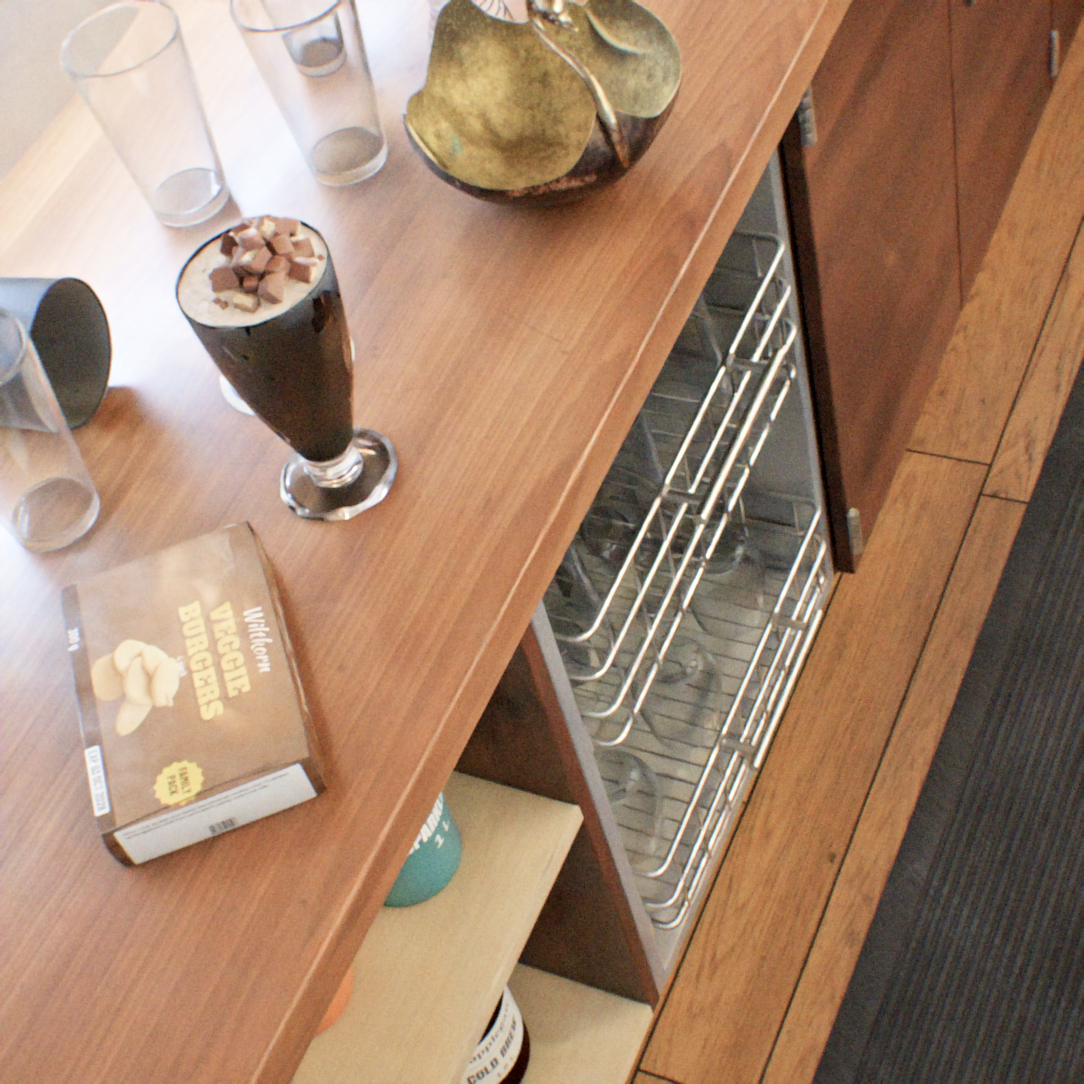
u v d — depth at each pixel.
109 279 1.349
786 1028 1.717
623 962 1.601
